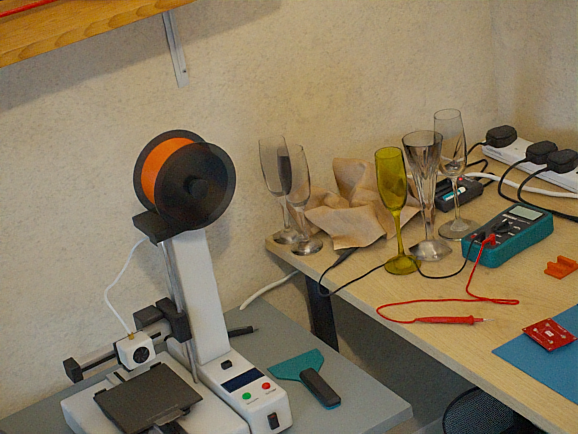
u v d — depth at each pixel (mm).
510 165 2321
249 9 2106
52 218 2030
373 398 1955
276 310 2233
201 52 2081
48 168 1996
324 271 2084
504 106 2482
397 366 2590
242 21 2106
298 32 2176
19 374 2093
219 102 2133
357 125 2318
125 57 2007
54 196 2019
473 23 2393
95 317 2139
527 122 2439
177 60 2055
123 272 2140
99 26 1680
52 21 1703
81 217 2059
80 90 1982
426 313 1928
